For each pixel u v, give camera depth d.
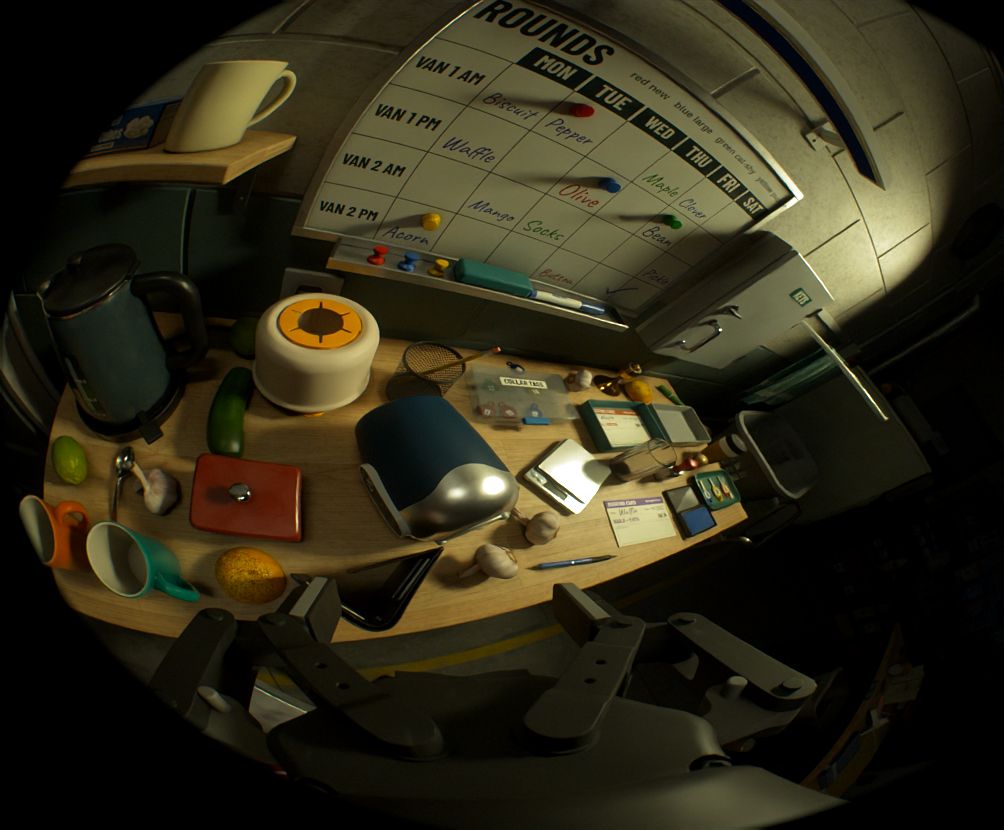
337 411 0.377
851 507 1.276
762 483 0.885
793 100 0.237
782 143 0.316
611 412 0.707
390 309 0.456
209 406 0.256
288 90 0.089
